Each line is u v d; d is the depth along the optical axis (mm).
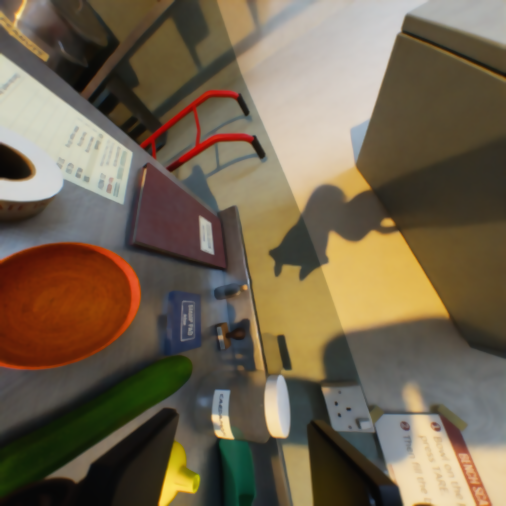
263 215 548
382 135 310
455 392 248
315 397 333
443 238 251
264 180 597
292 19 800
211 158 800
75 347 129
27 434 103
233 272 492
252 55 922
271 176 589
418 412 260
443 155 208
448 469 219
